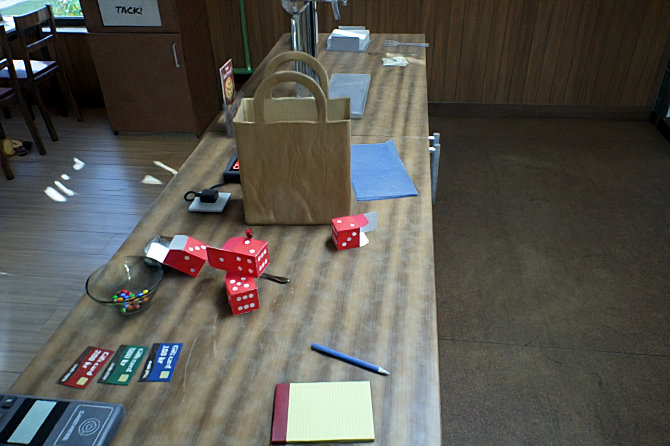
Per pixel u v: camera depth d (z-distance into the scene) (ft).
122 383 2.978
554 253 8.866
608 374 6.783
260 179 4.037
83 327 3.357
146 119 12.796
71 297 8.254
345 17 12.754
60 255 9.159
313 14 6.010
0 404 2.545
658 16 11.932
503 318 7.645
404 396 2.864
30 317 7.909
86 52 14.045
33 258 9.108
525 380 6.733
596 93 12.973
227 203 4.545
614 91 12.896
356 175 4.872
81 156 12.297
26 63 11.986
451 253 8.933
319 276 3.712
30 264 8.972
